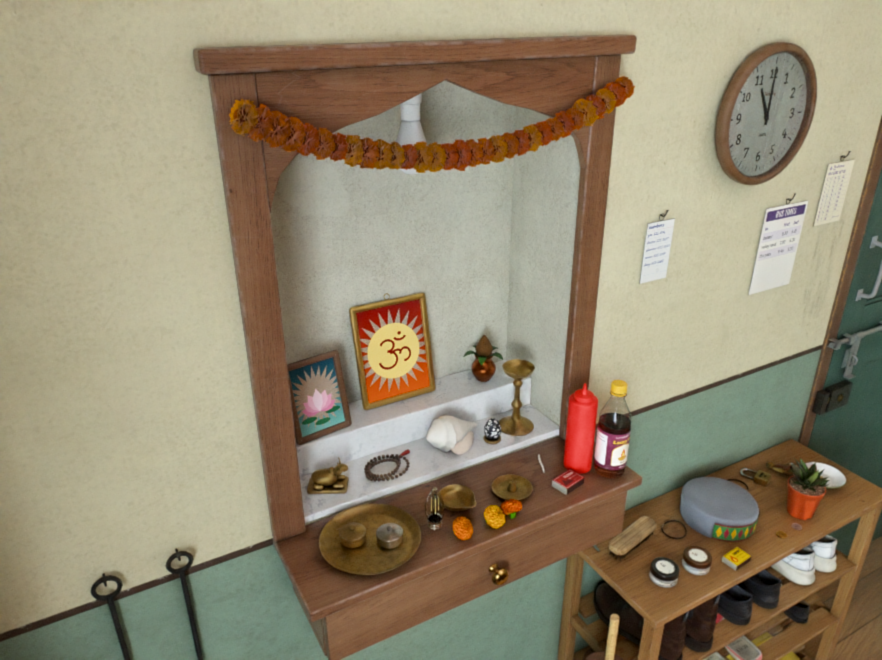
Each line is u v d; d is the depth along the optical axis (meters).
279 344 1.063
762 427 1.910
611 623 1.391
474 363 1.530
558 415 1.498
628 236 1.379
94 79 0.835
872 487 1.804
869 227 1.786
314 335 1.365
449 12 1.023
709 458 1.835
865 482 1.822
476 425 1.462
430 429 1.395
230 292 1.017
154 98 0.874
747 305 1.664
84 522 1.038
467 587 1.240
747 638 1.869
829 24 1.438
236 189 0.944
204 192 0.946
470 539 1.208
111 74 0.841
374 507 1.271
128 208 0.907
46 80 0.811
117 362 0.974
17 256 0.864
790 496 1.690
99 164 0.871
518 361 1.469
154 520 1.095
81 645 1.113
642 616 1.448
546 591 1.693
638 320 1.489
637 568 1.549
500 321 1.590
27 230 0.859
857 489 1.796
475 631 1.612
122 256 0.925
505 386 1.525
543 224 1.400
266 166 0.954
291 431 1.132
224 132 0.909
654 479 1.744
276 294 1.030
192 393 1.047
